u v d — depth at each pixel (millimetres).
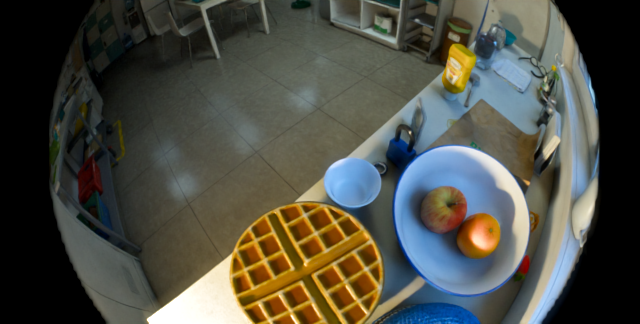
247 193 1430
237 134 1739
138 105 2149
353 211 390
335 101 1901
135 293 782
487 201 354
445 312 206
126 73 2820
